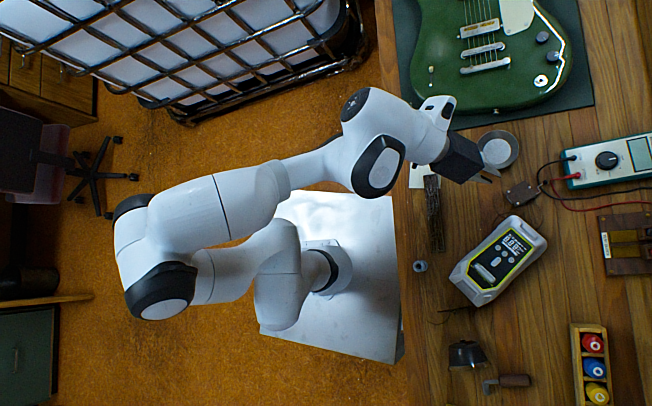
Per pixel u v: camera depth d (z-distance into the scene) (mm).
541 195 869
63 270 2745
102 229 2645
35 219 2921
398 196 990
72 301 2676
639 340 774
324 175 775
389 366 1831
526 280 861
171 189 605
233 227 605
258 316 900
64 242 2773
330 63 1992
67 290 2707
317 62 2042
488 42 898
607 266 796
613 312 795
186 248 608
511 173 897
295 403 1986
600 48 857
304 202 1307
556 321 831
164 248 602
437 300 927
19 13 1414
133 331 2443
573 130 859
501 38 888
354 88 2058
